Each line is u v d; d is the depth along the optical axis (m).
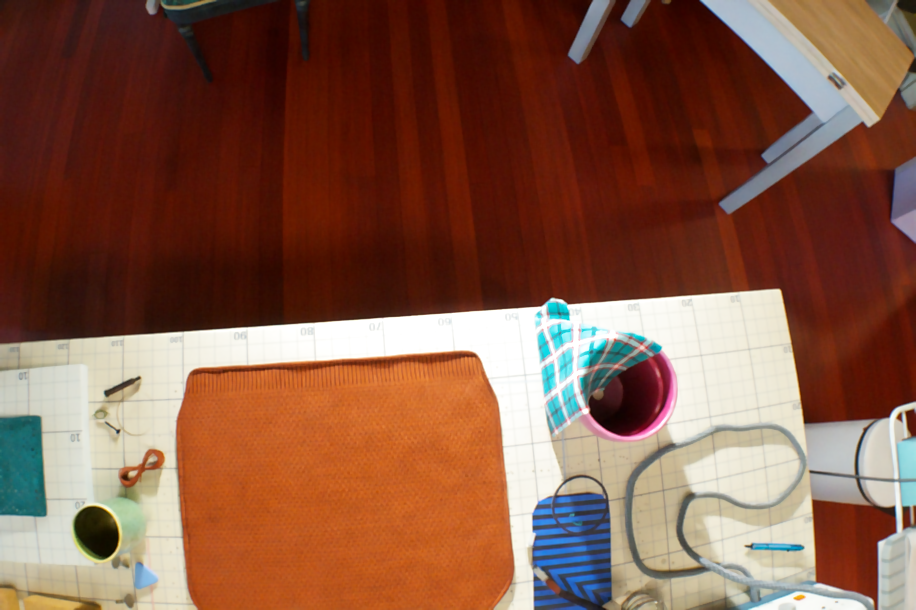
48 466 0.639
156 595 0.632
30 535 0.611
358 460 0.700
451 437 0.718
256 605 0.639
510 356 0.758
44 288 1.490
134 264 1.537
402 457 0.706
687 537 0.714
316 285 1.573
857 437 1.211
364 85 1.752
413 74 1.779
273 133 1.681
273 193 1.631
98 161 1.608
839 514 1.535
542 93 1.806
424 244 1.632
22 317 1.460
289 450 0.696
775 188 1.815
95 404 0.687
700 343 0.788
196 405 0.696
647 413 0.671
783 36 1.144
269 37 1.775
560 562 0.692
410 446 0.710
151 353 0.713
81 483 0.640
